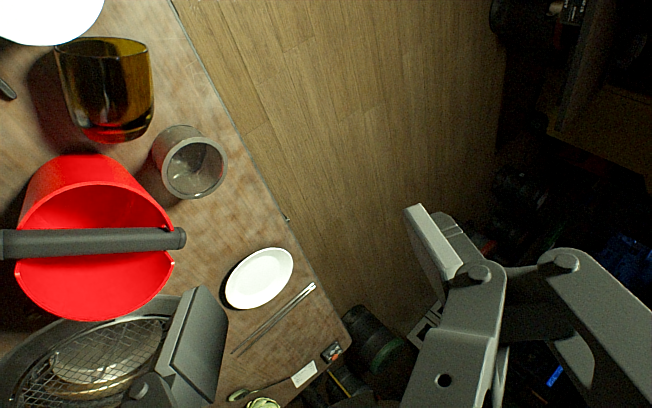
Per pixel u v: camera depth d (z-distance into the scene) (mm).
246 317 674
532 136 3389
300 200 1659
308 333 872
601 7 1090
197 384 98
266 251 594
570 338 76
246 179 509
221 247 543
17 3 158
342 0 1251
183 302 116
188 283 535
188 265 517
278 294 704
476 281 76
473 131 2467
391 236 2445
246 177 507
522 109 2875
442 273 87
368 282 2582
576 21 1135
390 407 62
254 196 535
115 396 621
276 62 1214
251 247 586
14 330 385
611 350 54
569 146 3595
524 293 76
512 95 2605
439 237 97
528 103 2899
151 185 417
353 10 1304
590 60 1277
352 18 1321
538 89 2899
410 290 3255
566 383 7438
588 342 59
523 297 75
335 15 1266
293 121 1397
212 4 979
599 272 67
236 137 463
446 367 58
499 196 3614
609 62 1436
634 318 56
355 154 1749
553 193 4732
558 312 72
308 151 1533
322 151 1589
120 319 488
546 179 4682
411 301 3439
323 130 1527
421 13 1543
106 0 296
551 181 4957
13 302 370
